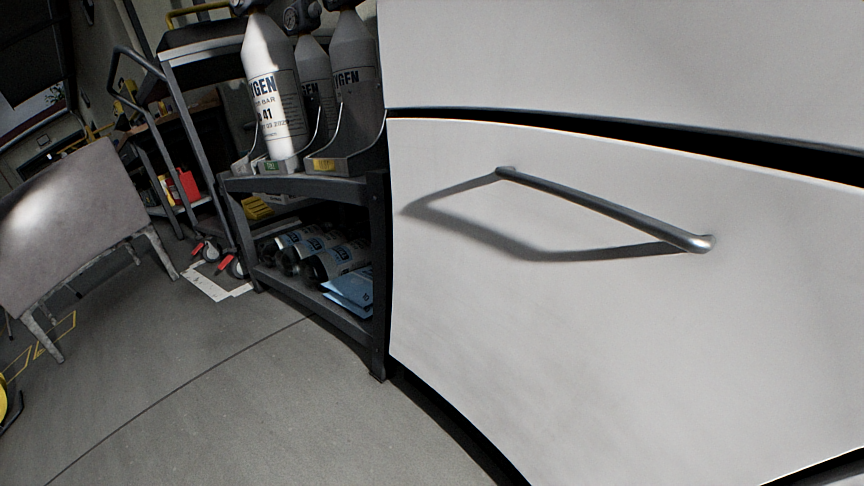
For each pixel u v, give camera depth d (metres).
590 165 0.065
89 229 0.788
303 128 0.335
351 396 0.609
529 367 0.243
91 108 2.171
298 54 0.262
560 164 0.081
